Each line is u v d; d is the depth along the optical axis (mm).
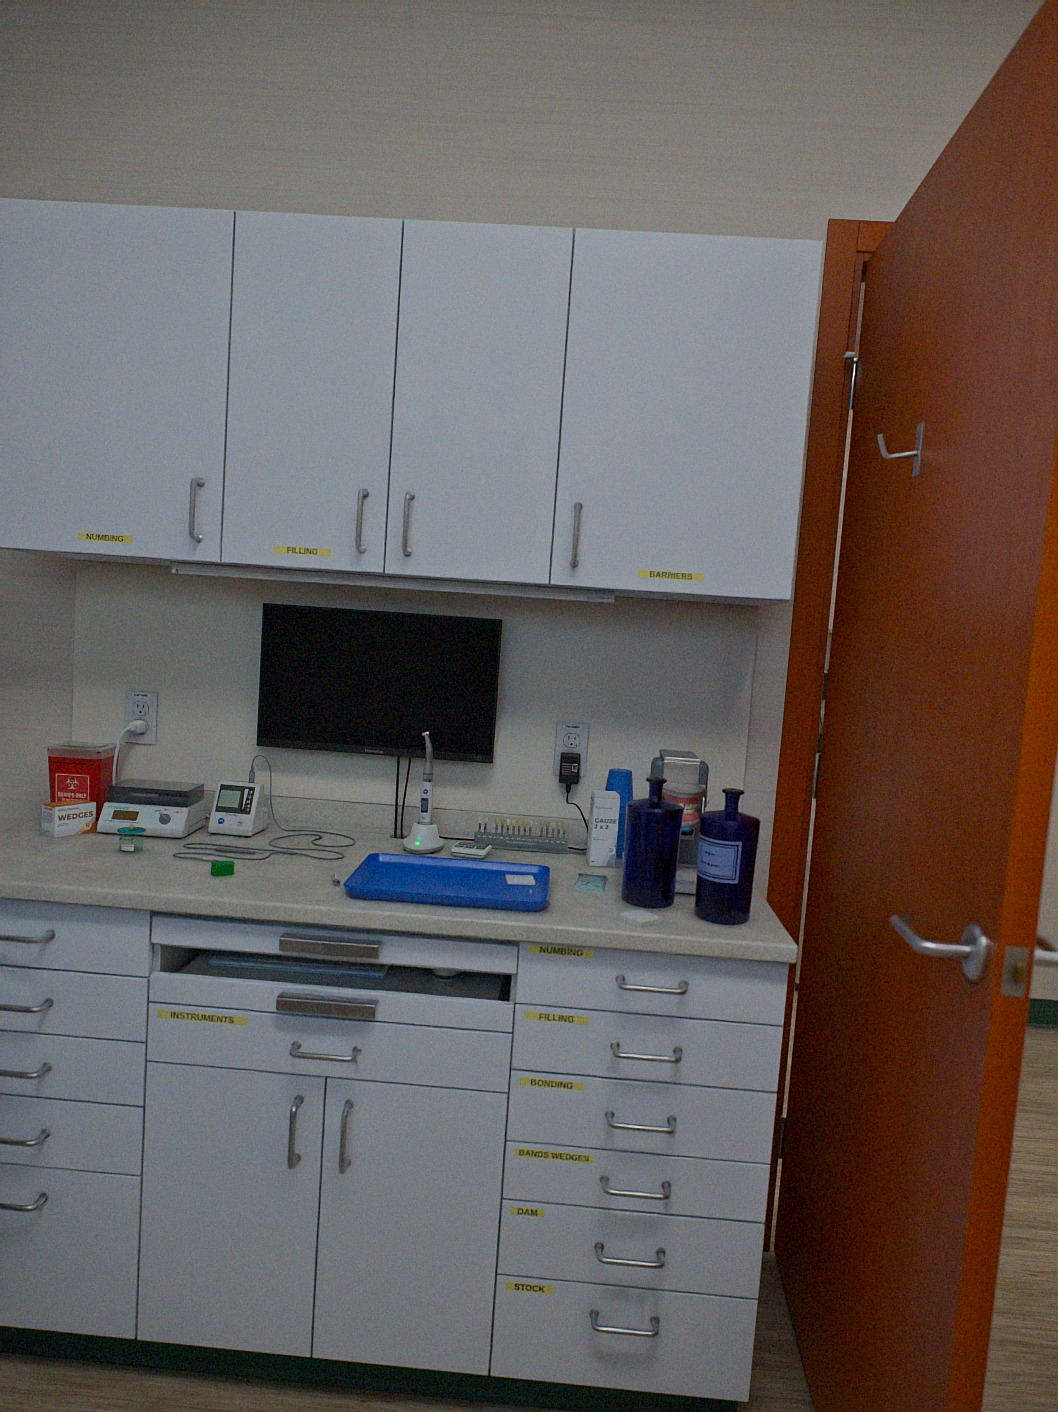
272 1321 1628
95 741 2125
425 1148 1590
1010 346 1183
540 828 2088
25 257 1742
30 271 1743
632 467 1720
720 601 1944
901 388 1649
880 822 1579
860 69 1950
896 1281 1337
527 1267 1599
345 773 2104
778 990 1541
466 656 2007
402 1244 1606
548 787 2086
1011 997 1088
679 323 1696
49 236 1736
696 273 1688
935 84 1946
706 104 1970
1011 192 1217
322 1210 1608
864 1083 1558
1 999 1605
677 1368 1601
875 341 1853
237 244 1722
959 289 1388
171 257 1729
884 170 1964
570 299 1703
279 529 1759
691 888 1757
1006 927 1082
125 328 1743
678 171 1983
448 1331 1615
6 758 2153
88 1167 1622
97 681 2114
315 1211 1609
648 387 1708
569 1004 1559
